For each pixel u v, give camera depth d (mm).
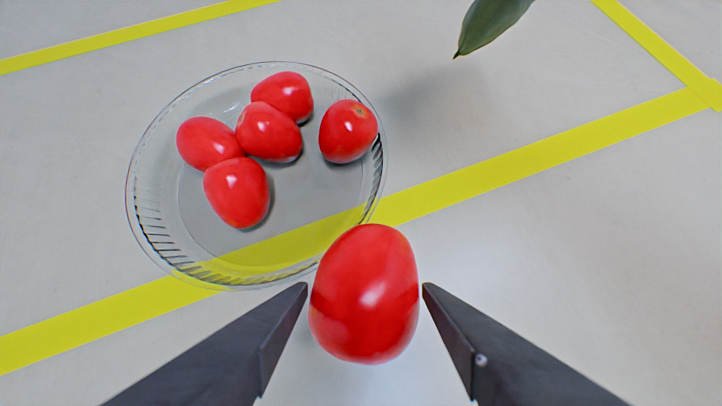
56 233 297
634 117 331
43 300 270
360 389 232
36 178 326
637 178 300
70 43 421
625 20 398
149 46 412
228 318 257
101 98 374
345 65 382
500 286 260
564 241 275
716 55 366
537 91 352
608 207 288
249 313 99
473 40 157
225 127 283
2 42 427
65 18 446
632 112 334
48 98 377
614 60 369
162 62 397
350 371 237
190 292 268
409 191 303
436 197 299
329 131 257
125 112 362
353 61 385
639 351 236
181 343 250
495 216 288
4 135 354
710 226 276
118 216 303
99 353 249
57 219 304
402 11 424
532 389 58
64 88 383
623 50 376
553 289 258
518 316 250
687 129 322
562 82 357
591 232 278
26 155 340
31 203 313
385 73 374
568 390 57
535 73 365
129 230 296
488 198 296
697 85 347
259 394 77
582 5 415
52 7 459
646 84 351
